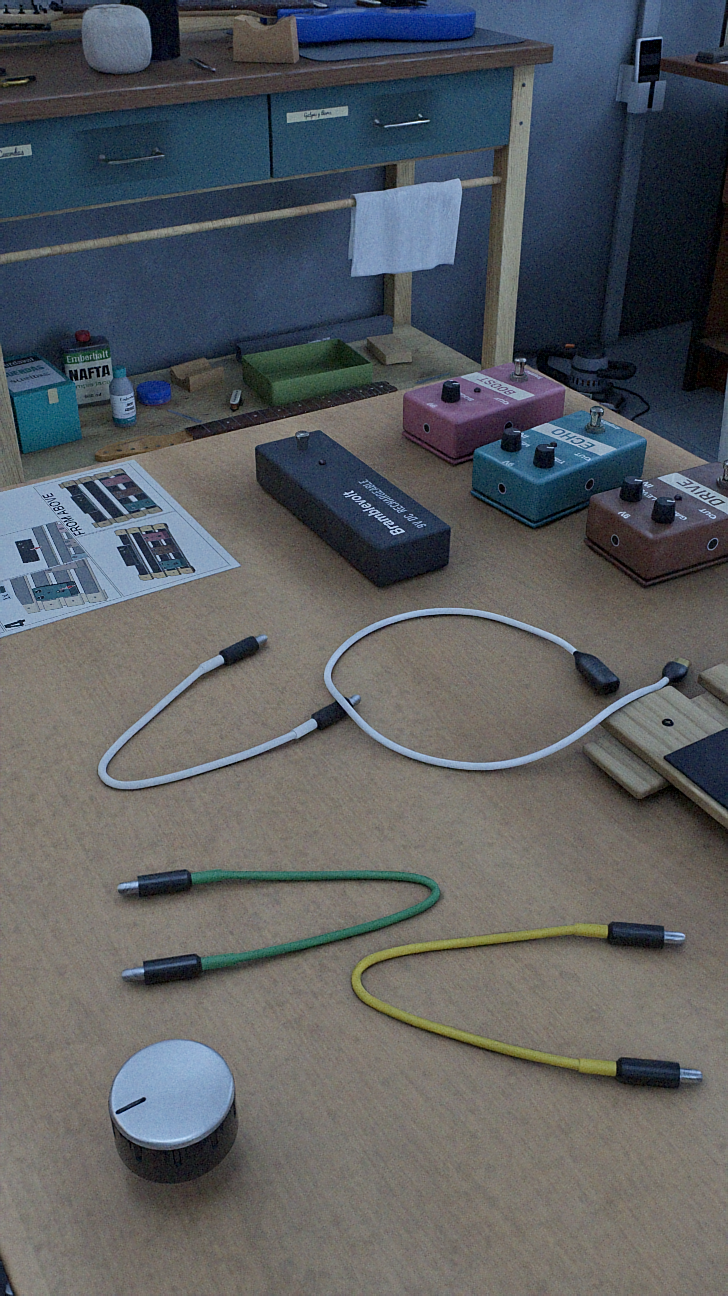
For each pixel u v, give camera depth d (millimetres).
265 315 2828
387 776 619
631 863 569
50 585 766
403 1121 457
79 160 1975
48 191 1974
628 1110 462
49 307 2547
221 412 2549
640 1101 465
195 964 508
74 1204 429
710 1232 422
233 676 688
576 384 3028
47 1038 487
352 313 2952
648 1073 466
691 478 810
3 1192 433
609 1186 436
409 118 2252
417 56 2185
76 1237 420
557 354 3034
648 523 759
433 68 2194
